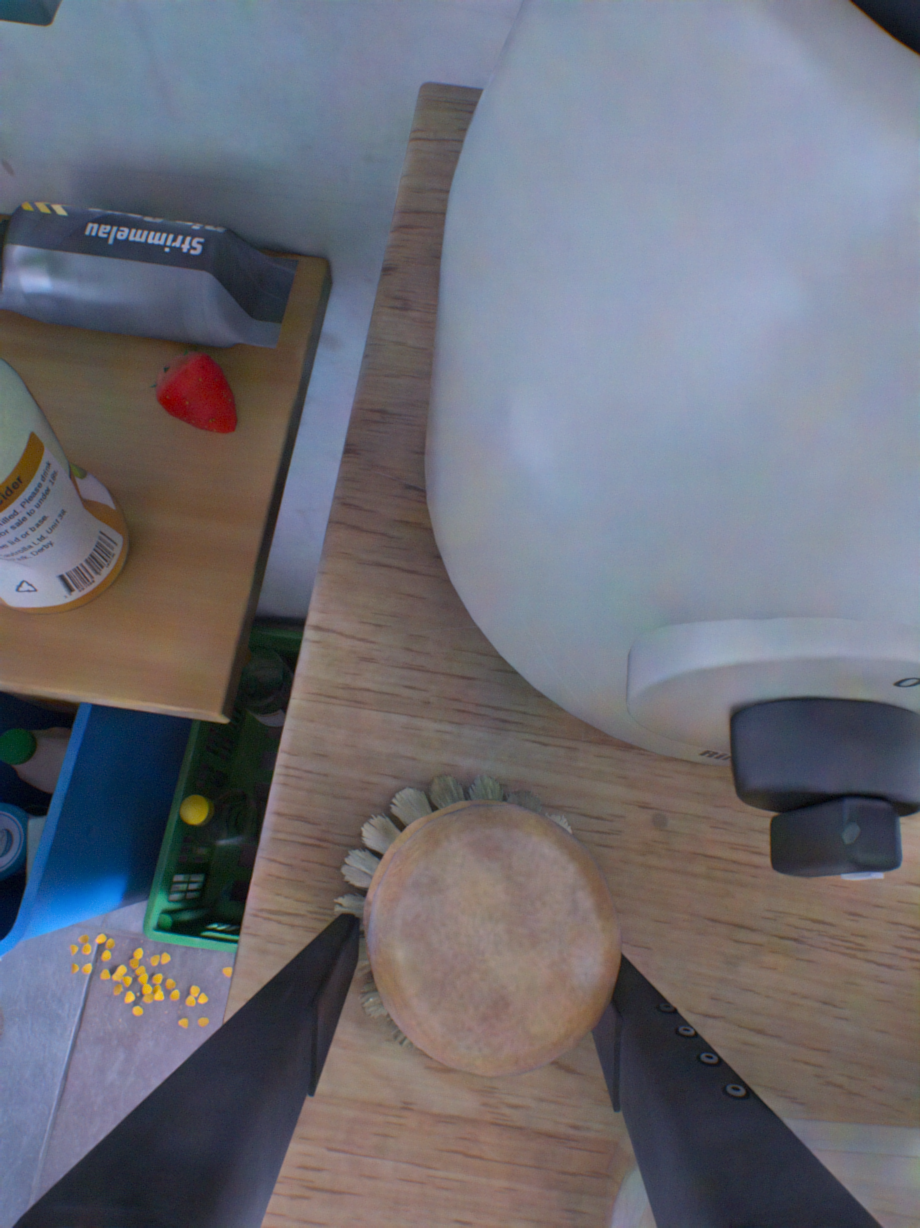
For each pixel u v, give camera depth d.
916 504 0.093
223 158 0.339
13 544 0.259
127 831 0.854
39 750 0.881
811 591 0.109
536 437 0.123
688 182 0.086
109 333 0.368
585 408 0.112
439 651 0.222
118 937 1.027
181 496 0.344
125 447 0.350
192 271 0.322
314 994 0.135
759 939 0.202
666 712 0.147
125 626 0.326
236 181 0.350
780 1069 0.193
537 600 0.160
